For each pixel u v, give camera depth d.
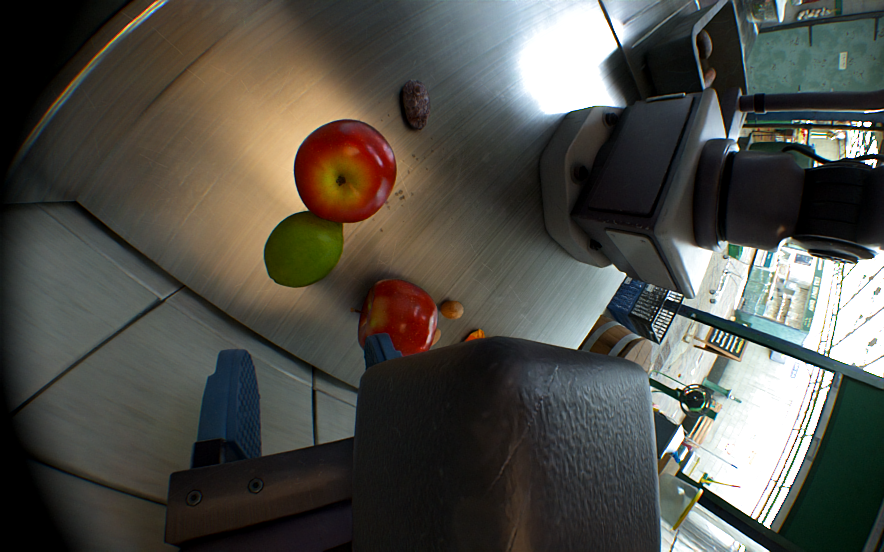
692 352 4.690
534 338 0.415
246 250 0.178
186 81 0.113
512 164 0.311
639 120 0.289
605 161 0.310
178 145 0.124
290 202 0.191
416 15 0.197
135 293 0.108
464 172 0.280
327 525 0.052
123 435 0.057
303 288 0.215
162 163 0.120
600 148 0.324
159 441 0.071
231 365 0.079
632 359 1.006
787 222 0.189
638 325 2.036
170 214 0.132
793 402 5.168
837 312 4.819
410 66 0.213
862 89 1.624
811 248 0.180
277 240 0.158
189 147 0.129
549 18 0.276
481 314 0.344
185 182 0.134
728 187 0.215
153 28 0.067
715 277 4.353
